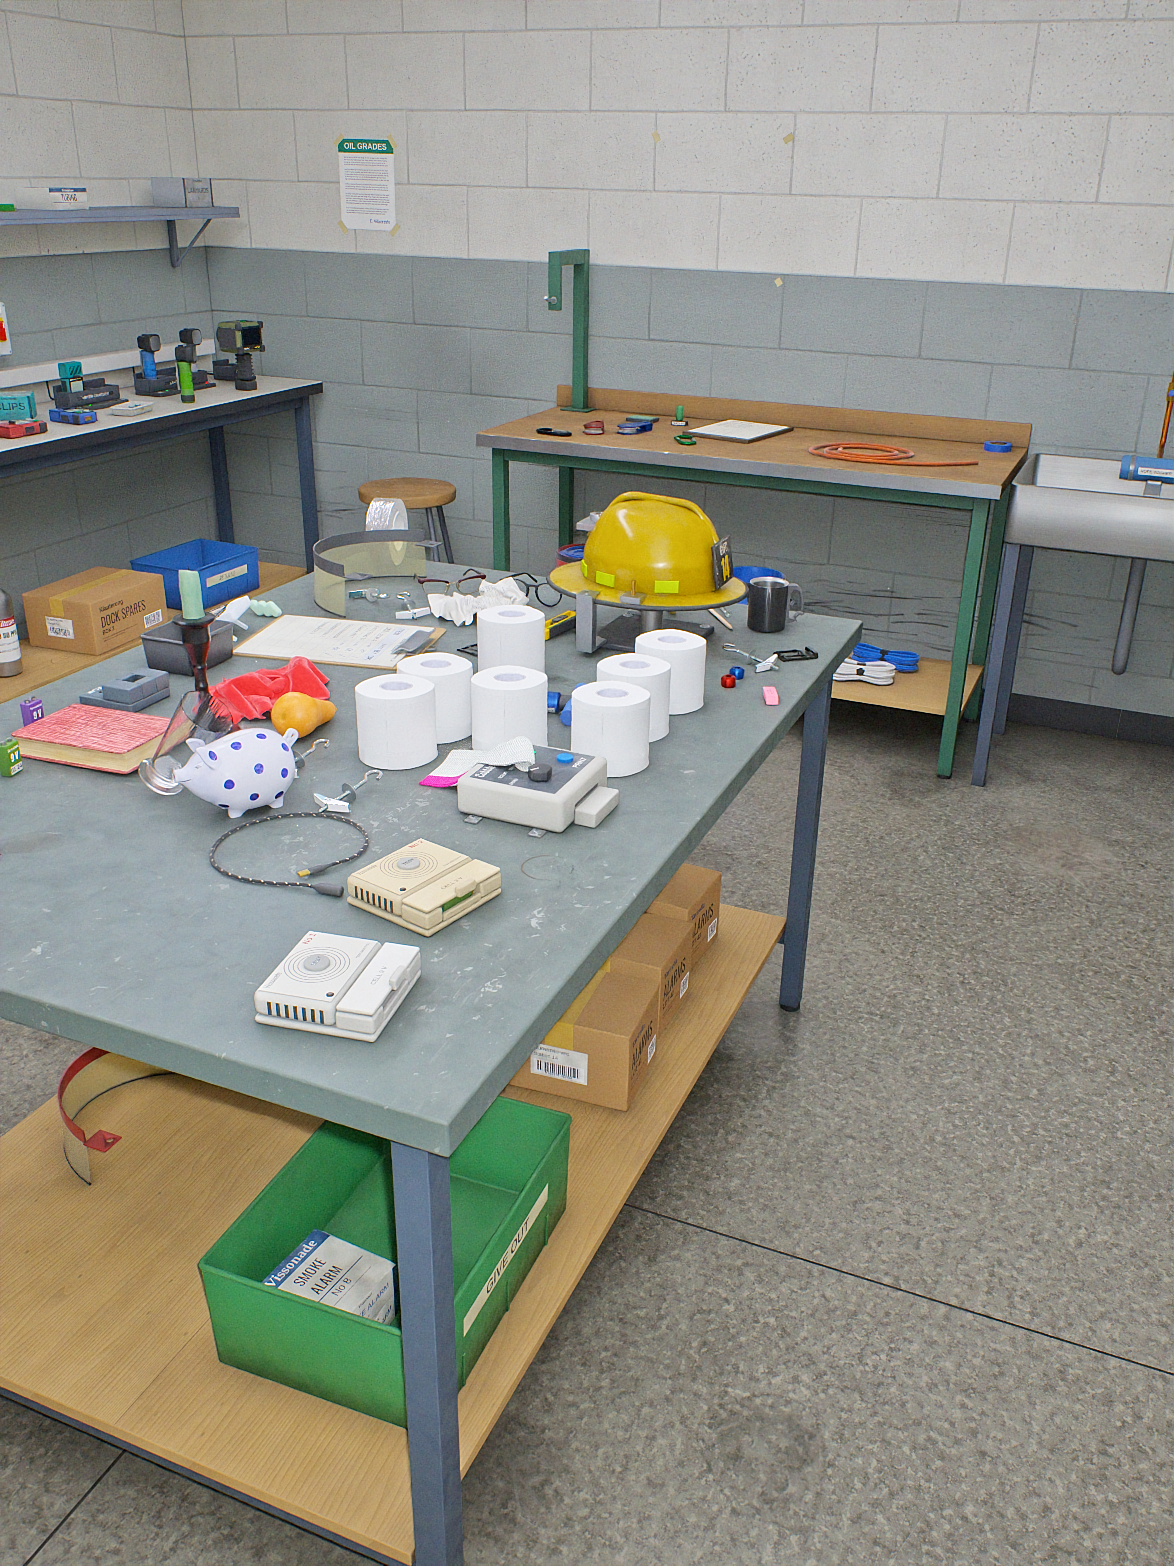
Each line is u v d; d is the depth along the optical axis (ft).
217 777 5.365
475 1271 5.378
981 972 9.739
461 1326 5.368
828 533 14.277
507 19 13.538
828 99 12.666
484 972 4.501
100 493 15.051
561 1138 6.143
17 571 14.147
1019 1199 7.571
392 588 8.603
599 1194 6.596
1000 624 12.068
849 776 12.889
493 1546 5.595
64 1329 5.765
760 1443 6.077
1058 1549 5.635
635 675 6.203
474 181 14.316
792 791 12.547
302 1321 5.288
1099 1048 8.912
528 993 4.392
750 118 12.999
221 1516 5.694
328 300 15.535
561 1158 6.246
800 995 9.238
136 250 14.901
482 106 13.976
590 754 5.948
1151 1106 8.361
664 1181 7.646
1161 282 12.169
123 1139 6.895
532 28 13.478
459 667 6.243
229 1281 5.353
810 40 12.535
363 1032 4.112
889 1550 5.615
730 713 6.721
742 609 8.343
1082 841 11.716
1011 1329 6.711
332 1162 6.300
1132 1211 7.502
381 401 15.771
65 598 13.550
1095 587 13.416
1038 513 11.535
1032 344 12.788
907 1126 8.136
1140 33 11.516
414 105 14.252
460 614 7.890
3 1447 5.977
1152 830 11.945
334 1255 5.747
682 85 13.127
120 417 13.234
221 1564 5.498
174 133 15.101
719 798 5.846
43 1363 5.599
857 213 12.951
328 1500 5.051
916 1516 5.761
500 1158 6.528
